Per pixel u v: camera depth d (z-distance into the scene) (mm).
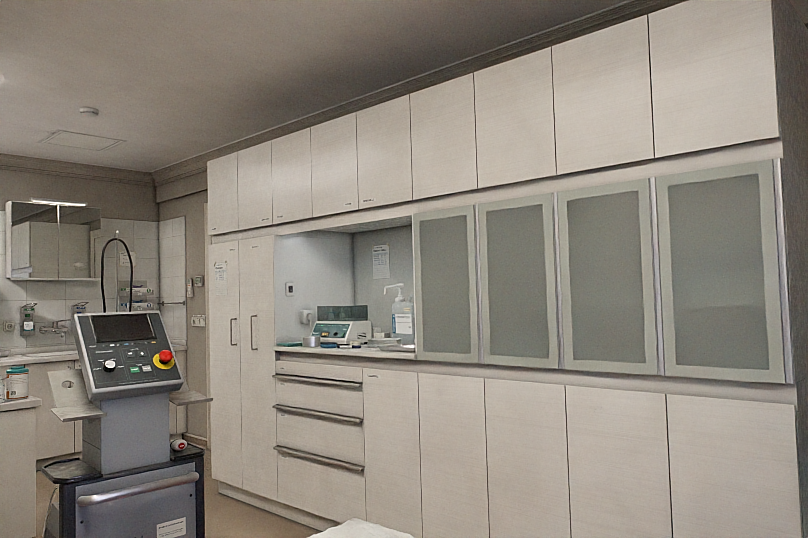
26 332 5056
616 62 2184
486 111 2567
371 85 3666
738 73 1913
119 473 1723
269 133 4567
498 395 2506
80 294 5448
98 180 5620
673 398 2033
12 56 3093
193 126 4413
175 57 3164
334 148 3234
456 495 2647
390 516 2915
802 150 2079
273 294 3591
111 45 2995
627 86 2155
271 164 3625
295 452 3379
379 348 3049
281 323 3603
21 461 3090
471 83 2623
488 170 2556
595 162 2233
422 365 2833
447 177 2706
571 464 2280
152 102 3861
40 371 4730
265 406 3630
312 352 3304
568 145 2307
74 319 1809
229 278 3922
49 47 2998
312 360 3385
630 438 2130
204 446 5348
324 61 3274
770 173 1847
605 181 2239
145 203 5930
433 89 2769
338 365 3235
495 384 2517
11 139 4617
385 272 3838
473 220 2603
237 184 3875
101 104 3871
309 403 3346
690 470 1993
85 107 3914
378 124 3009
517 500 2437
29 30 2807
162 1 2573
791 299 1837
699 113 1990
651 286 2086
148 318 1935
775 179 1853
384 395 2954
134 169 5766
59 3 2565
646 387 2126
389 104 2959
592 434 2225
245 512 3685
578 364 2265
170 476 1811
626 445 2139
